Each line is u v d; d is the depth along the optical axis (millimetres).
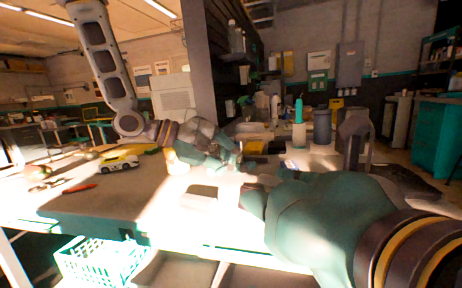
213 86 1096
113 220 503
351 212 159
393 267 111
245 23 2010
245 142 1042
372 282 122
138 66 4440
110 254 1236
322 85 3511
